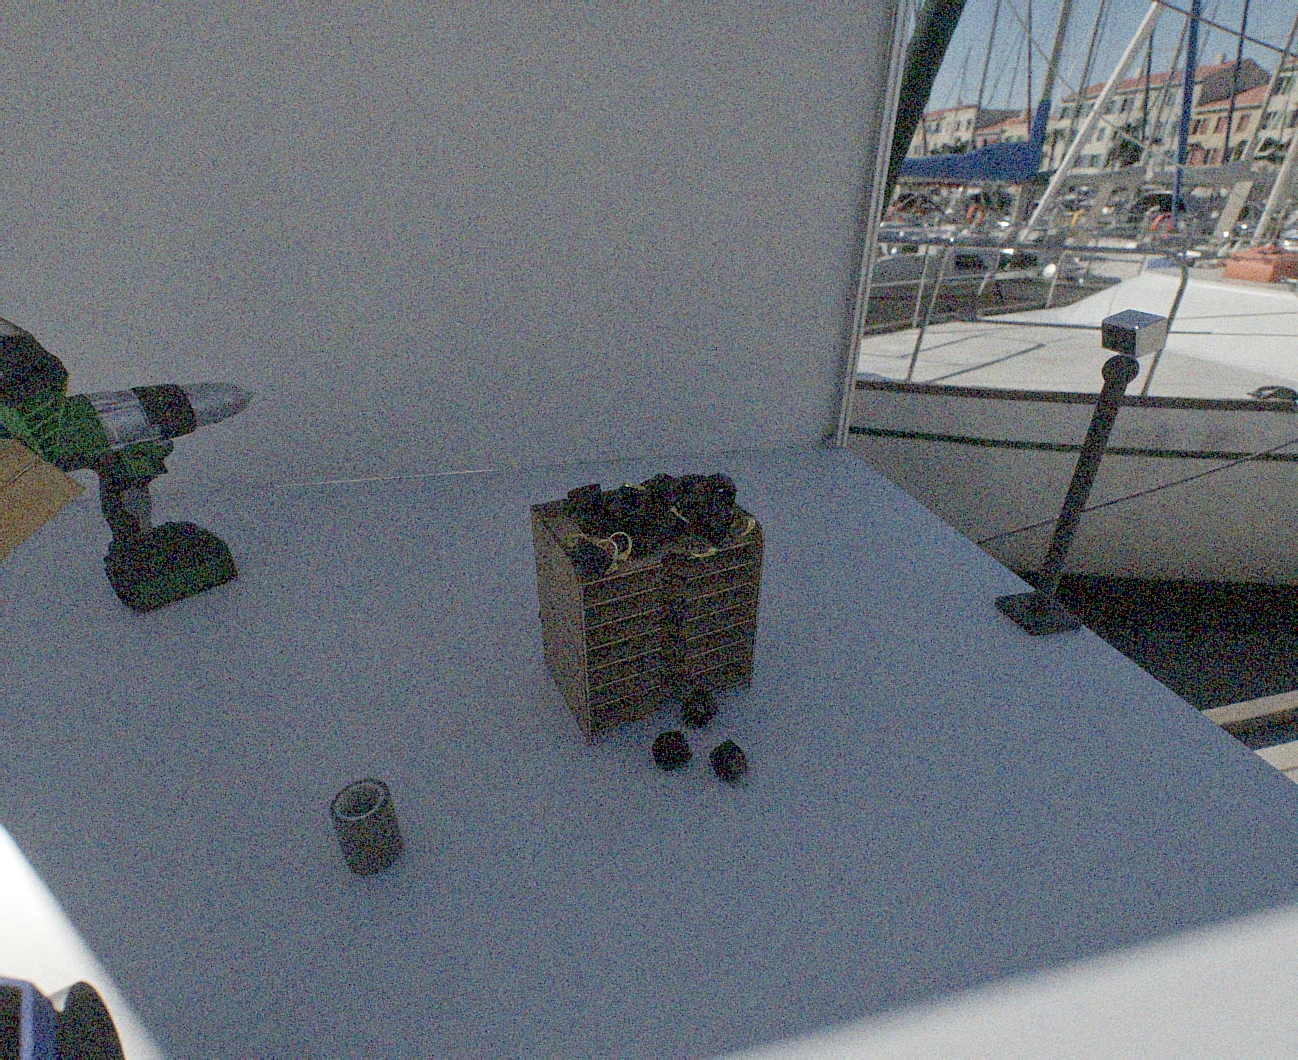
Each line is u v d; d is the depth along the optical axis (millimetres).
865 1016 360
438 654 635
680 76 859
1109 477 3022
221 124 777
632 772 509
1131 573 3498
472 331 946
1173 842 458
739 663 602
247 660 623
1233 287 3990
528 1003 364
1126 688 600
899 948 392
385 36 773
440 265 897
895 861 443
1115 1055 344
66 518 882
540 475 1030
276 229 836
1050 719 564
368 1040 347
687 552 507
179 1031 350
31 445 434
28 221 778
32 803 477
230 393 704
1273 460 2898
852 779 505
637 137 880
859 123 934
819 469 1062
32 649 634
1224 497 3021
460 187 860
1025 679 610
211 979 373
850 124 932
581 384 1017
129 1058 338
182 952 386
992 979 377
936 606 715
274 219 831
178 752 522
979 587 750
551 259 925
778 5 847
